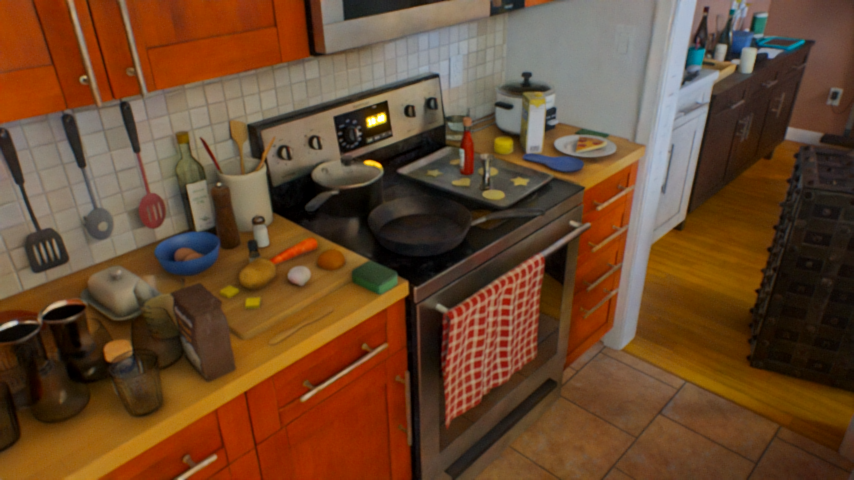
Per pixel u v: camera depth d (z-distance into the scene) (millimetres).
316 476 1534
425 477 1831
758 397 2458
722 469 2163
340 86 1992
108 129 1529
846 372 2458
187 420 1167
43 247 1439
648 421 2355
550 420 2365
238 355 1285
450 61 2318
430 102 2191
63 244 1467
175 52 1231
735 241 3510
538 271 1791
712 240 3524
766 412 2389
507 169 2108
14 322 1240
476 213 1830
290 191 1877
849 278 2301
